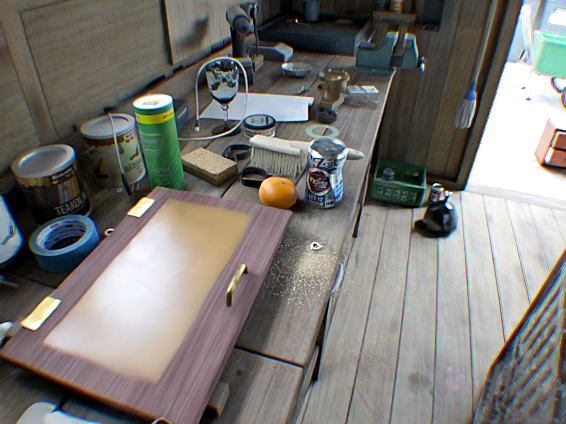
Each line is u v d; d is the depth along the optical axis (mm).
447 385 1349
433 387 1354
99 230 654
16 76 649
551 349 797
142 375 402
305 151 762
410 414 1266
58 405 407
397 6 1790
